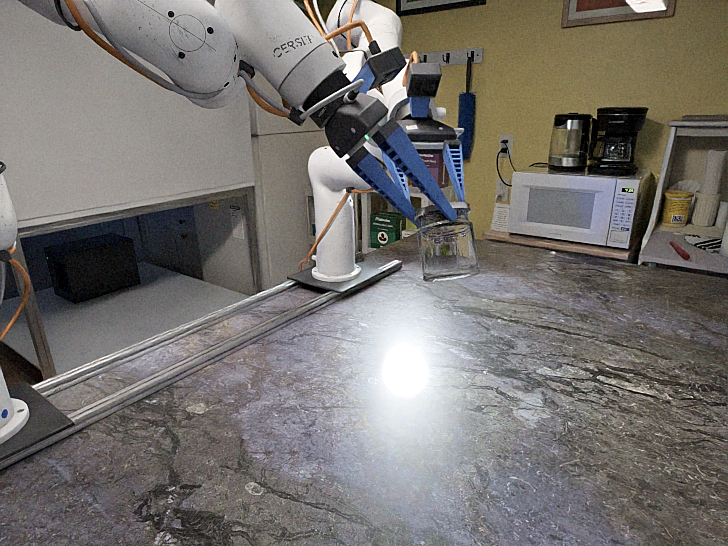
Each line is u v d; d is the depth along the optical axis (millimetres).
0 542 494
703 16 1779
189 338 926
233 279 2903
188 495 550
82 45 1658
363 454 609
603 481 559
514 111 2287
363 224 2635
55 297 2650
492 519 511
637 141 2018
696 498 532
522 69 2212
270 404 715
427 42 2451
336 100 487
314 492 551
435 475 573
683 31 1826
